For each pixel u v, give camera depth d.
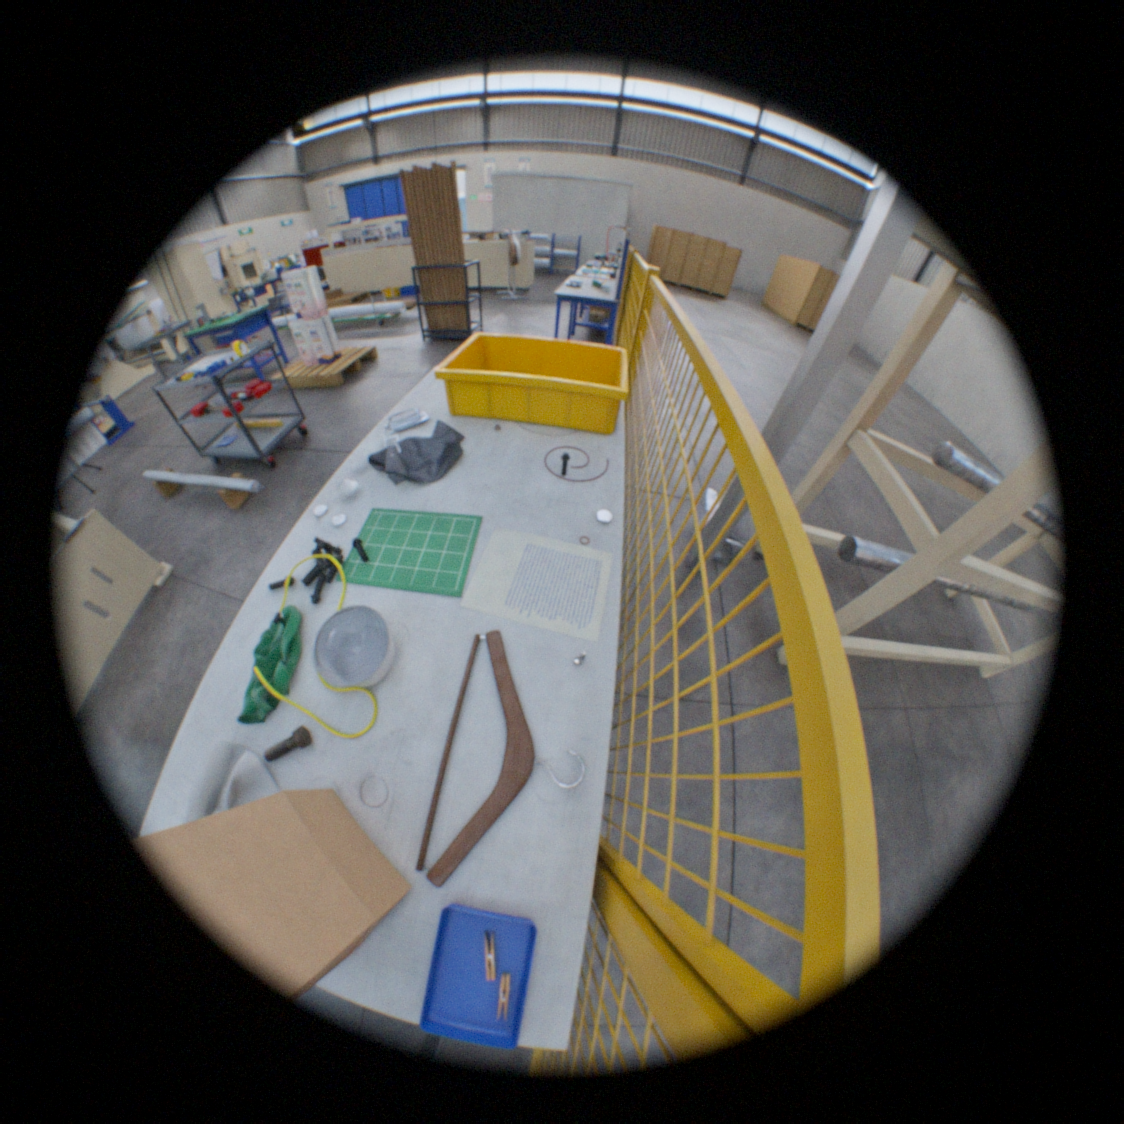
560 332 3.822
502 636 0.588
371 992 0.232
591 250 6.830
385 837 0.374
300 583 0.608
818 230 8.907
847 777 0.117
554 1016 0.242
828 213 8.219
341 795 0.398
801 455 2.585
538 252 6.852
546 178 5.394
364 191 9.861
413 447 0.840
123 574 1.072
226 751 0.374
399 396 2.565
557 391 0.891
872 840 0.097
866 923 0.074
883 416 4.014
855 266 0.511
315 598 0.571
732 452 0.313
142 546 1.443
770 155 7.152
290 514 1.703
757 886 0.836
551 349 1.096
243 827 0.219
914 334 0.683
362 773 0.424
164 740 0.874
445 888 0.344
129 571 1.109
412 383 2.722
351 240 11.942
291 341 3.769
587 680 0.553
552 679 0.550
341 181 9.302
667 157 8.347
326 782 0.405
